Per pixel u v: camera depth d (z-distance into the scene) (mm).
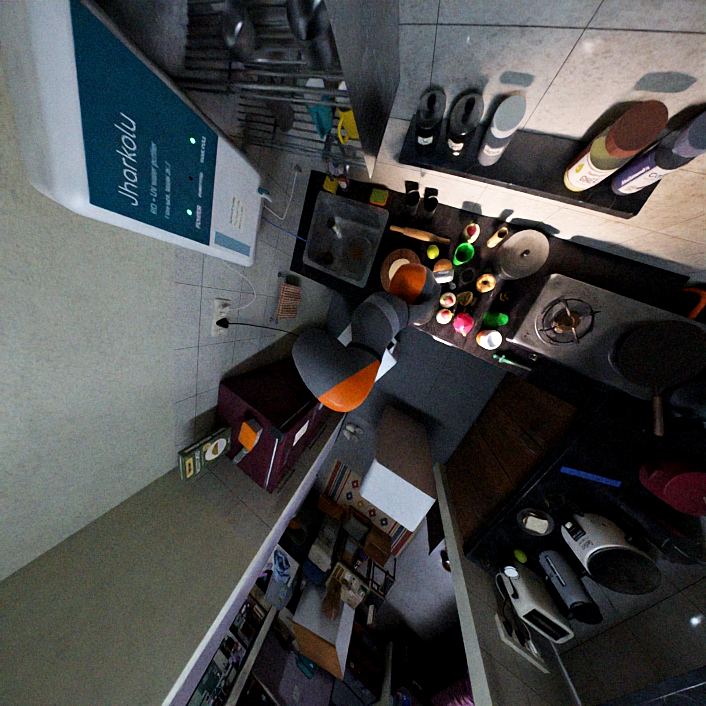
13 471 471
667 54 269
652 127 308
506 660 801
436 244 878
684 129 296
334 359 345
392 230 937
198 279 724
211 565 720
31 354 433
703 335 540
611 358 660
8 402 427
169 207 434
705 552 612
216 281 794
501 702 692
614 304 632
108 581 595
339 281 1095
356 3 257
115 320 548
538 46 317
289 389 1187
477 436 1549
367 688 2303
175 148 404
